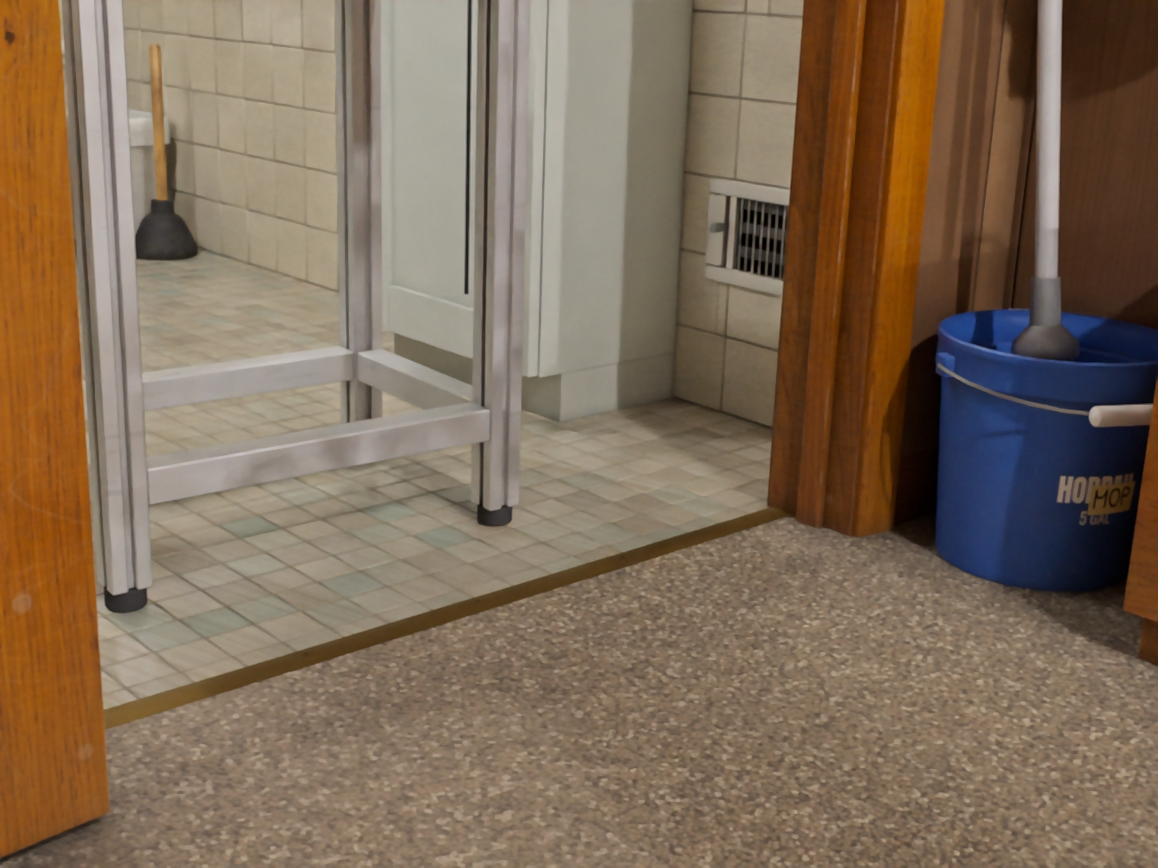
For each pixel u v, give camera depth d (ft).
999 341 5.675
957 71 5.370
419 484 6.027
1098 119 5.493
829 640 4.731
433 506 5.791
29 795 3.402
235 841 3.544
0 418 3.151
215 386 5.832
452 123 6.863
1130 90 5.384
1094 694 4.433
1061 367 4.891
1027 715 4.291
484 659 4.519
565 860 3.515
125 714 4.098
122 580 4.713
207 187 10.495
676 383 7.356
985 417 5.099
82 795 3.508
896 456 5.610
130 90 11.110
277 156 9.741
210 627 4.679
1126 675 4.563
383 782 3.822
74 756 3.469
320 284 9.614
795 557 5.397
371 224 6.073
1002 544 5.179
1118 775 3.982
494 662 4.501
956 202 5.555
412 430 5.255
